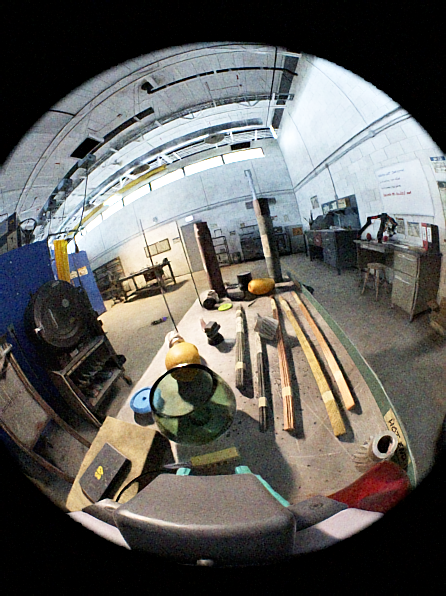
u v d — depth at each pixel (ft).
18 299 2.200
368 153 3.500
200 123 11.375
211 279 2.218
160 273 15.945
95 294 15.190
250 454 0.480
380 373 2.579
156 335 7.679
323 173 9.051
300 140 9.205
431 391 1.118
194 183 18.417
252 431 0.586
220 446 0.542
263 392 0.742
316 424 0.516
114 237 22.630
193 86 4.518
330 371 0.754
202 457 0.427
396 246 3.607
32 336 2.168
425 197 1.672
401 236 4.219
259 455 0.466
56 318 2.583
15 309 2.045
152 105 5.821
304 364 0.874
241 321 1.463
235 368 0.962
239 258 20.810
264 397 0.712
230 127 9.667
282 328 1.283
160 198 19.613
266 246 2.150
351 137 3.651
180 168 17.649
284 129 10.455
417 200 2.228
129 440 0.481
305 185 13.427
